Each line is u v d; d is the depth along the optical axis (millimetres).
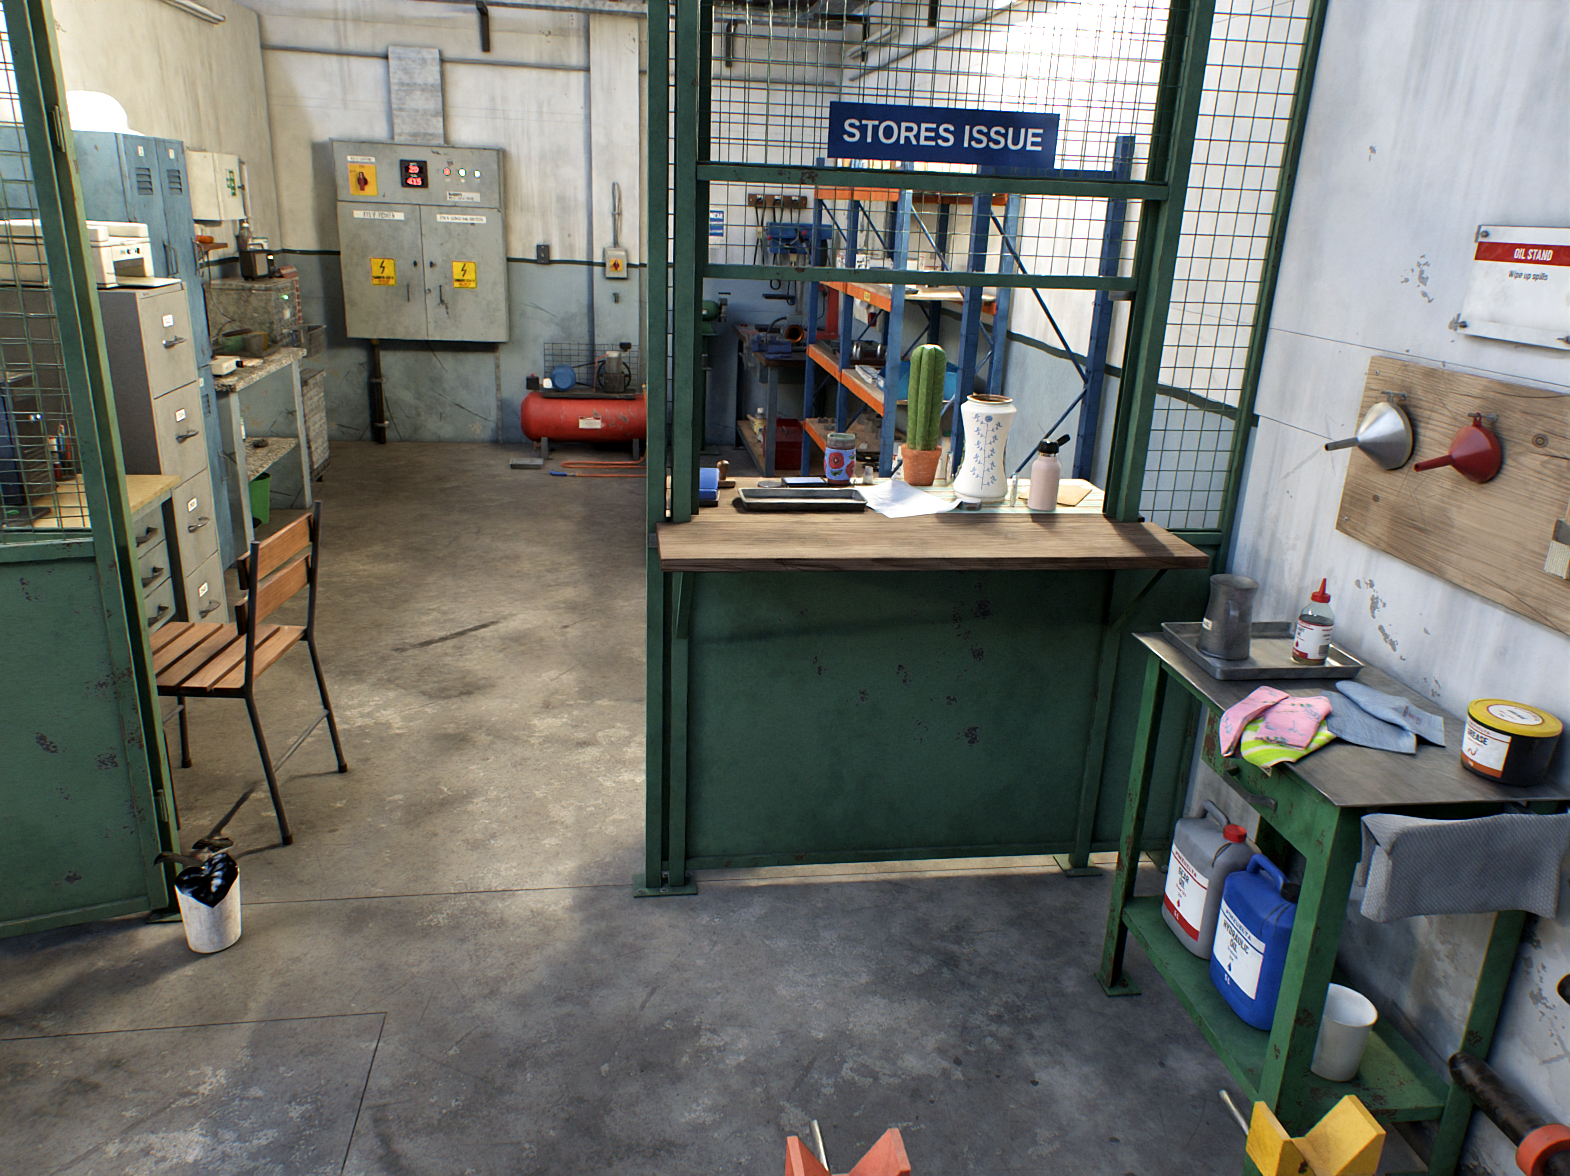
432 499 6423
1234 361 2797
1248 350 2700
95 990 2478
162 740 2620
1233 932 2216
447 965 2594
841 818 2937
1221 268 2856
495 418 7868
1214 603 2265
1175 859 2441
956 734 2905
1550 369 1869
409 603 4816
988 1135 2187
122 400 3692
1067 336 3813
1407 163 2198
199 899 2469
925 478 3009
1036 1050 2412
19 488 3281
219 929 2594
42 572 2359
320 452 6486
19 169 3895
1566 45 1842
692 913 2817
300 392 6011
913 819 2969
